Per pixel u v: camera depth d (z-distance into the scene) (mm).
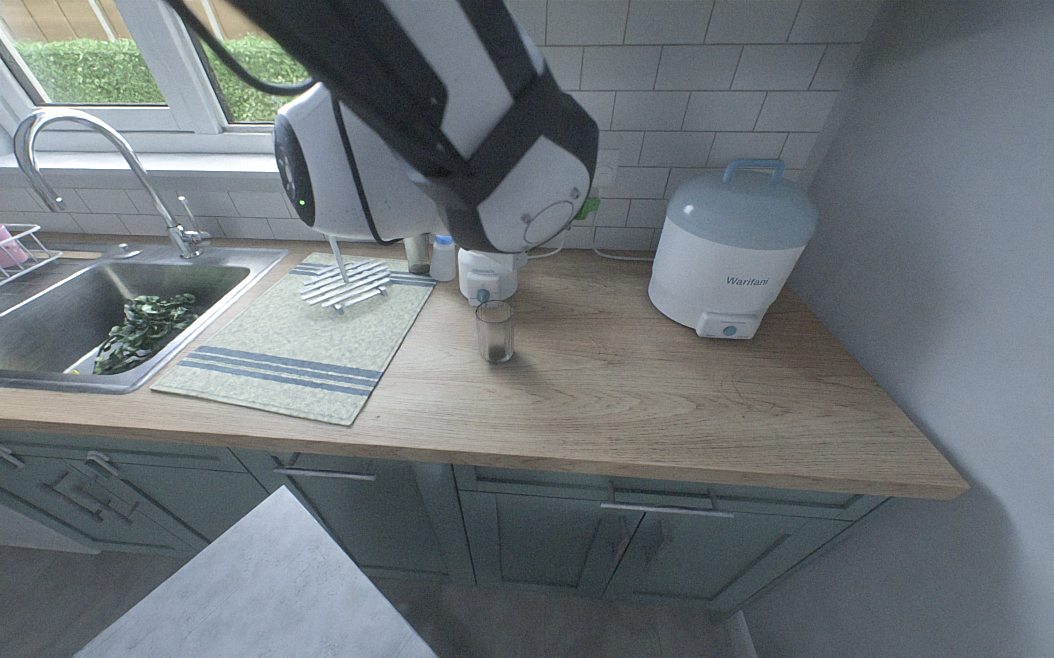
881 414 571
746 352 679
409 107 111
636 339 710
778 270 618
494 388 619
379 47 104
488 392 613
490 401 598
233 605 403
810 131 774
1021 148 477
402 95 107
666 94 754
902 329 621
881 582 637
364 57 105
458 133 138
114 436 590
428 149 111
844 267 743
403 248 1003
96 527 1012
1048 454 439
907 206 622
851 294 724
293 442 554
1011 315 479
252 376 641
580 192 198
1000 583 478
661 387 617
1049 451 439
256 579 421
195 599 407
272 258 964
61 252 960
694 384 621
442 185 145
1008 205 488
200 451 678
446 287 855
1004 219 491
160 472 732
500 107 138
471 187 147
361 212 245
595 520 723
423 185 156
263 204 987
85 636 1081
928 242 586
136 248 999
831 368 646
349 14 88
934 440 564
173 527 934
